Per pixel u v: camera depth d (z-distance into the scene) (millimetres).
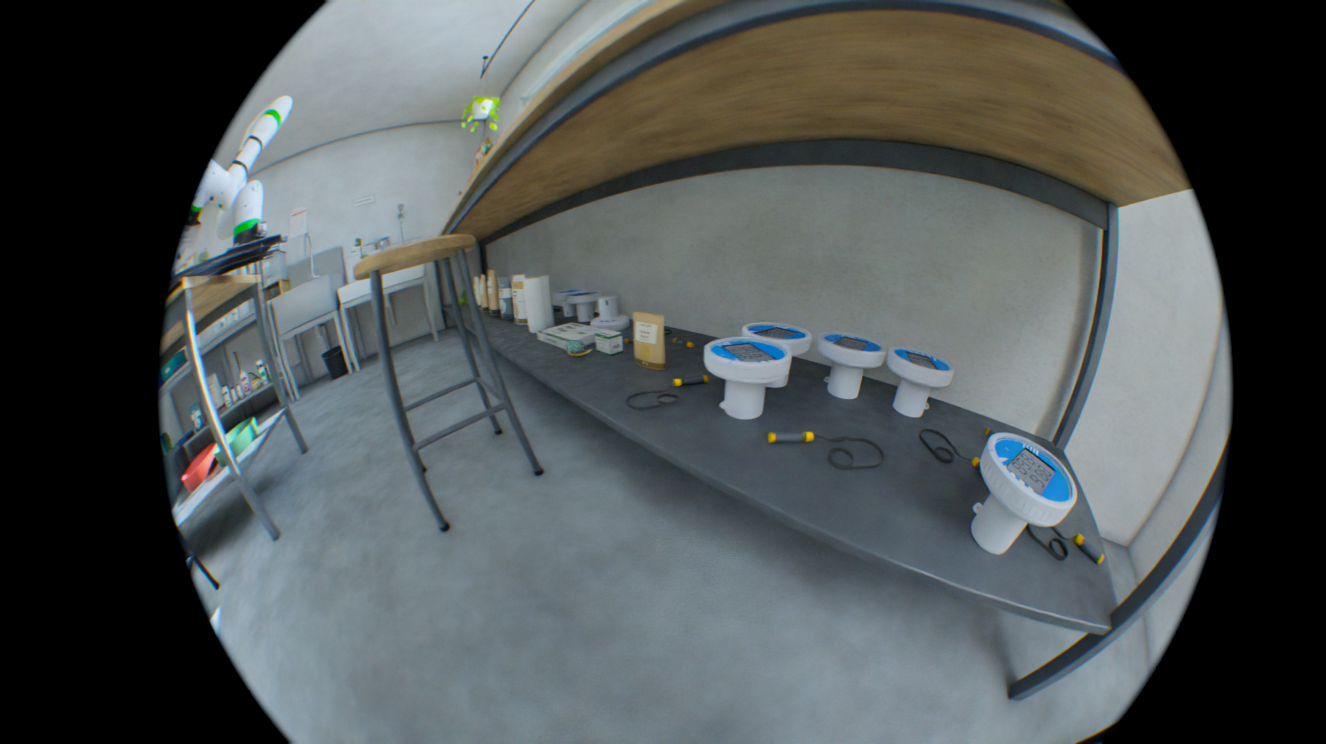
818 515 347
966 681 212
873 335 744
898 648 325
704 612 445
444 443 842
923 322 638
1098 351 260
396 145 1341
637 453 863
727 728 253
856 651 343
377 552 405
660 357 749
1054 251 320
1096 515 302
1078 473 368
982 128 238
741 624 421
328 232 1146
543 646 354
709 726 258
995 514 237
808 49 219
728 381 549
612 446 890
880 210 604
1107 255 175
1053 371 407
